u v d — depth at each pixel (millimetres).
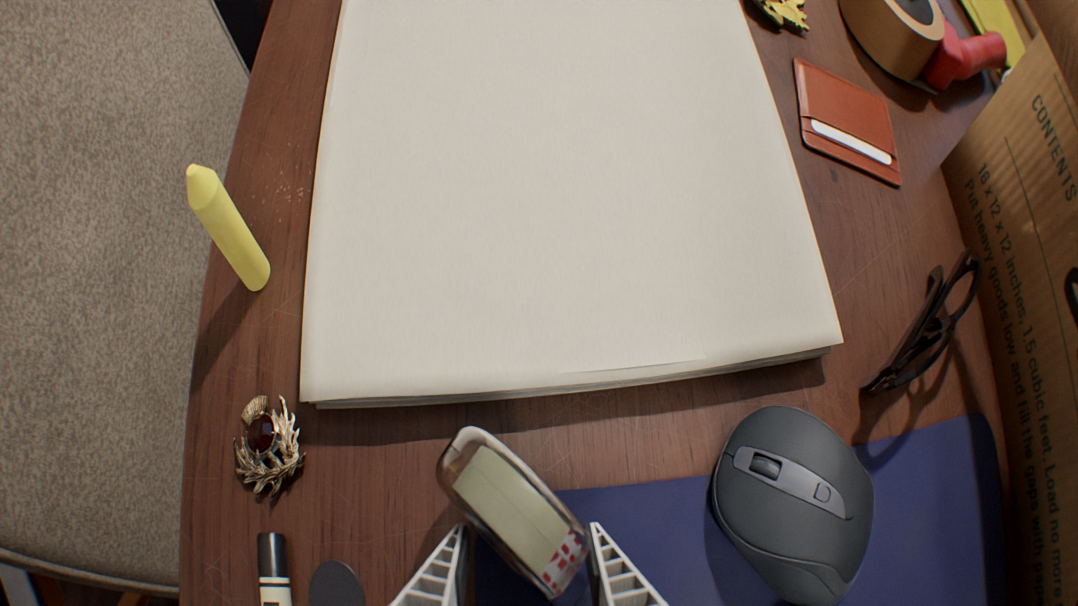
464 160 289
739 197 297
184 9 371
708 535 244
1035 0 192
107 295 295
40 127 213
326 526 234
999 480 259
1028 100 243
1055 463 216
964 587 233
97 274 283
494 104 304
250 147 304
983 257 307
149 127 336
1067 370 212
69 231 251
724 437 266
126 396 311
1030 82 238
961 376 289
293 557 226
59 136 234
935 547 243
